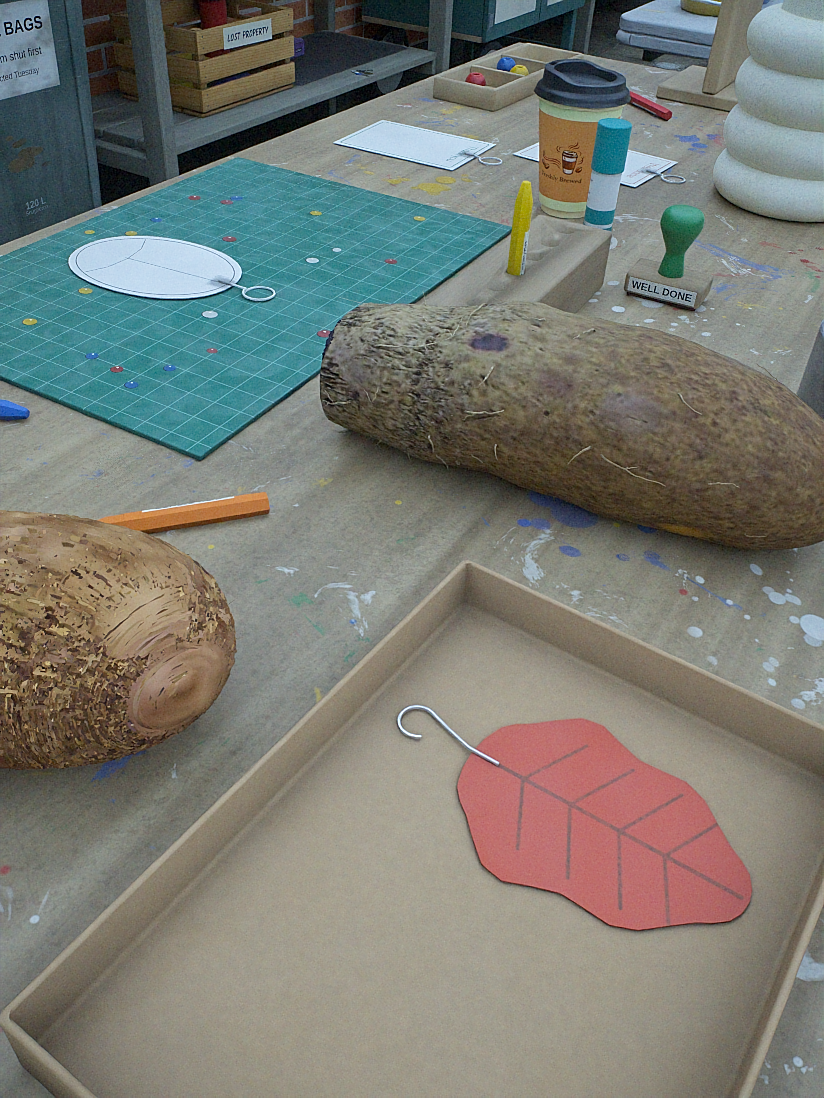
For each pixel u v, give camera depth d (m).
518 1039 0.305
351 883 0.344
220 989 0.313
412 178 0.924
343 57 3.096
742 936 0.336
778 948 0.333
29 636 0.327
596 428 0.466
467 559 0.492
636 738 0.401
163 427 0.565
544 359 0.477
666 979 0.322
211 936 0.327
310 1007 0.310
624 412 0.460
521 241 0.641
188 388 0.600
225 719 0.404
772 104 0.825
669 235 0.704
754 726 0.395
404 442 0.527
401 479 0.543
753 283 0.771
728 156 0.899
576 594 0.475
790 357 0.677
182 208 0.828
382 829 0.362
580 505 0.504
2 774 0.378
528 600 0.433
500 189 0.911
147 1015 0.306
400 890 0.343
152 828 0.363
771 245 0.834
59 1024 0.302
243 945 0.325
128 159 2.377
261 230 0.799
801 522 0.463
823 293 0.762
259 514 0.511
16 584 0.334
